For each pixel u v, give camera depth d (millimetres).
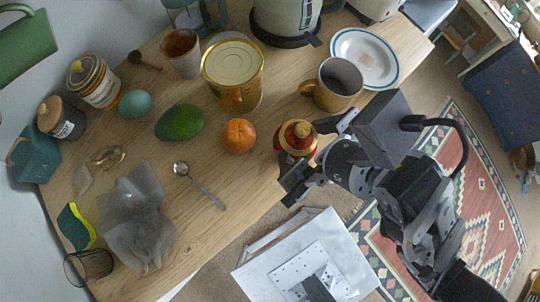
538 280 975
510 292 1117
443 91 1456
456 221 167
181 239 386
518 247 1206
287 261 743
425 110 1408
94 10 295
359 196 222
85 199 390
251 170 415
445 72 1499
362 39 475
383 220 243
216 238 390
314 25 440
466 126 1401
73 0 240
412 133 137
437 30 1607
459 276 223
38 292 234
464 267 227
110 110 430
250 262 742
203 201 402
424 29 521
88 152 410
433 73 1484
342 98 365
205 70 329
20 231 277
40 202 392
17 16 162
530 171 1324
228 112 425
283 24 404
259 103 437
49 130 320
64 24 263
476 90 1374
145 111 404
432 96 1437
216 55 336
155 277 369
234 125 377
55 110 321
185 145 420
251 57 336
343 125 281
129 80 445
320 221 778
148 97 397
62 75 343
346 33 469
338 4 409
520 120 1079
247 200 405
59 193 388
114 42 400
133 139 419
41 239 329
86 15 289
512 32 765
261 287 725
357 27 473
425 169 152
